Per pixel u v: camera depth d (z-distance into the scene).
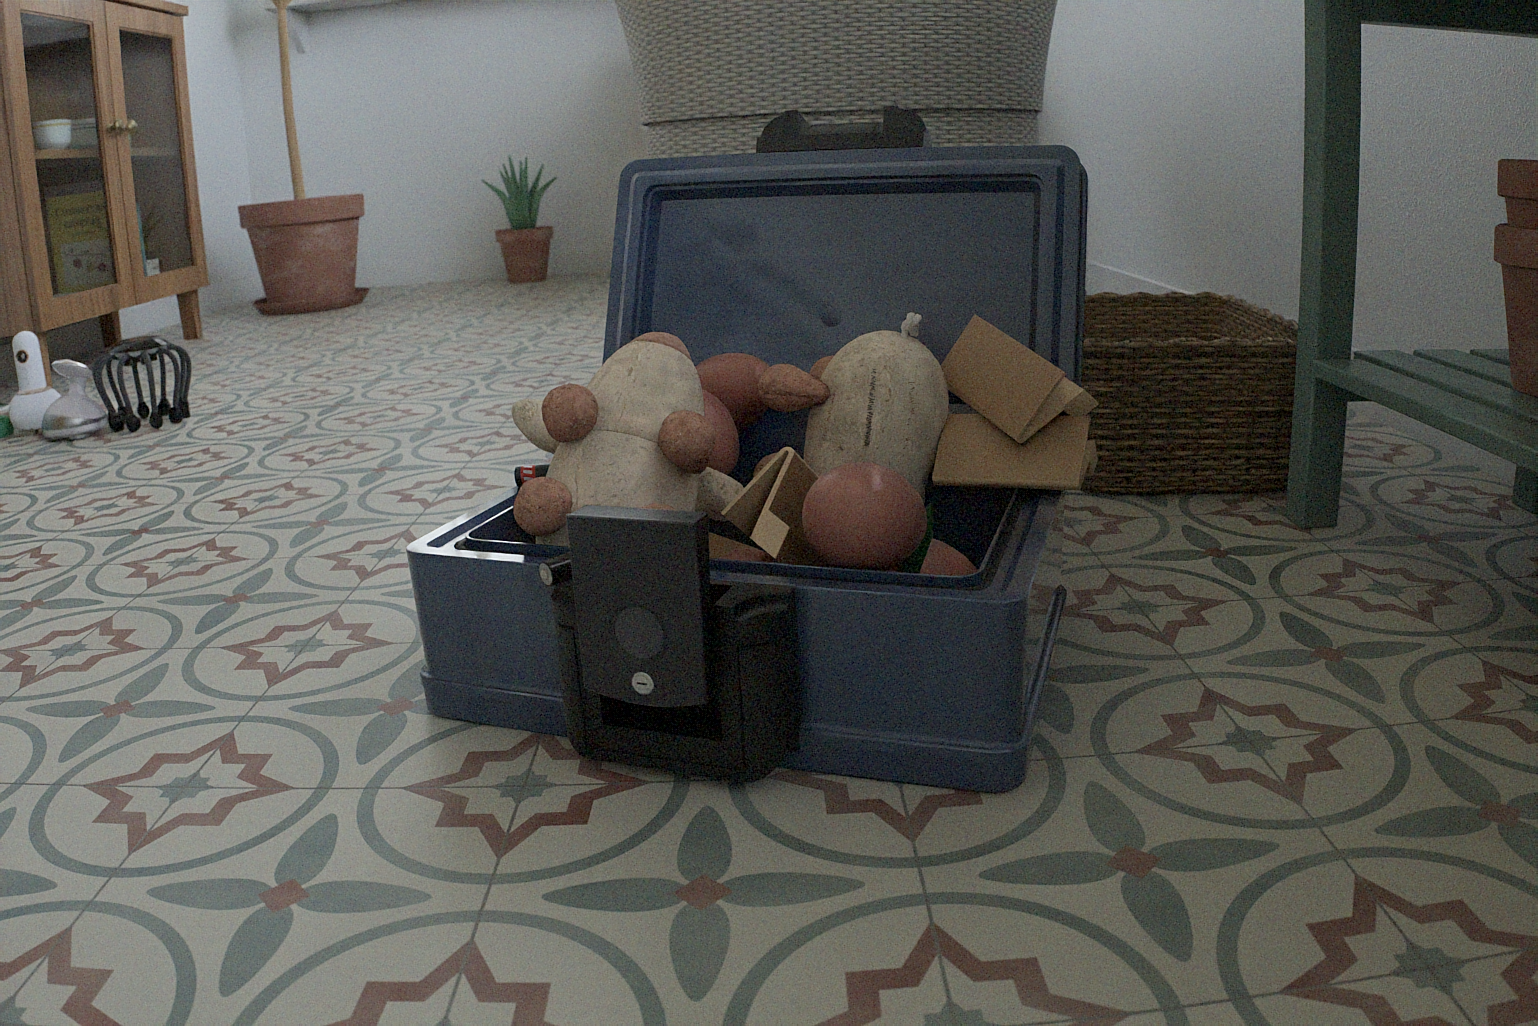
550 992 0.436
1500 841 0.486
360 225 3.497
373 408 1.606
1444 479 1.058
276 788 0.593
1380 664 0.680
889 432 0.727
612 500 0.658
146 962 0.445
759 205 0.869
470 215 3.503
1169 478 1.038
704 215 0.882
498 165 3.463
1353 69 0.830
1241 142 1.661
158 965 0.444
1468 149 1.076
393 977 0.444
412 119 3.411
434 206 3.490
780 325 0.856
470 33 3.345
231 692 0.710
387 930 0.474
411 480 1.210
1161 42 1.957
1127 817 0.541
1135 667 0.702
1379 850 0.492
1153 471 1.041
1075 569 0.874
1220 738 0.608
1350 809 0.528
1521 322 0.732
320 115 3.394
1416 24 0.826
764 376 0.760
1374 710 0.623
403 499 1.140
